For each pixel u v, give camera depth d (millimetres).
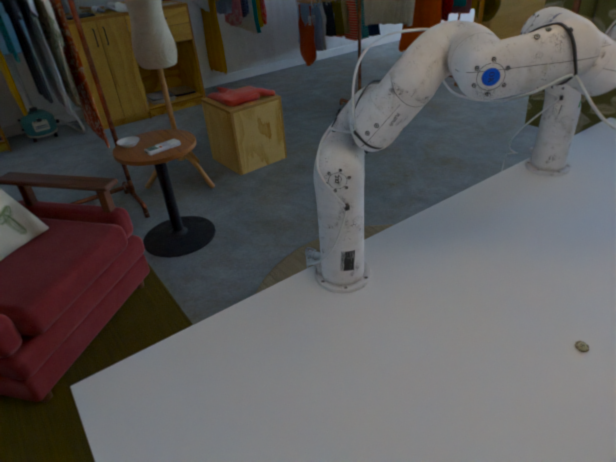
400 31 755
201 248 2441
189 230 2546
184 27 4068
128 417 759
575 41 627
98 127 2520
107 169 3371
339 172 822
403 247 1100
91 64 2402
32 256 1758
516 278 981
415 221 1191
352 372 805
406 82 736
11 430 1588
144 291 2166
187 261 2354
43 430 1580
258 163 3195
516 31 4881
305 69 5344
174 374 827
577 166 1382
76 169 3408
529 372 780
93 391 808
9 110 4027
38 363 1561
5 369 1505
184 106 4427
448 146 3309
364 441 697
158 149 2144
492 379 774
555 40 629
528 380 767
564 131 1277
